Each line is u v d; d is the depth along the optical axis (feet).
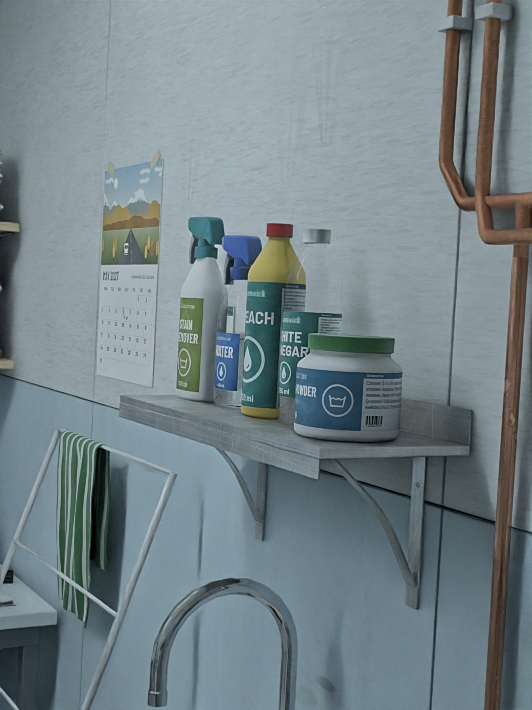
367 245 4.891
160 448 6.812
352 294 4.988
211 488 6.190
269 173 5.678
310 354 4.253
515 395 3.949
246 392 4.839
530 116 4.001
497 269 4.140
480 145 4.110
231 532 5.969
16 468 9.434
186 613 4.752
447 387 4.386
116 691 7.361
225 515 6.035
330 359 4.146
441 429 4.380
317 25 5.295
